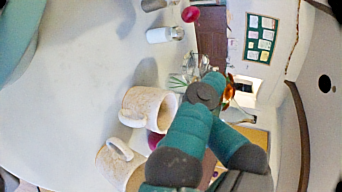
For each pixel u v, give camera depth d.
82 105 0.142
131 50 0.205
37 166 0.069
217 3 1.198
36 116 0.077
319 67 0.642
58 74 0.100
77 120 0.137
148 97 0.190
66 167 0.116
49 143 0.094
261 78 2.255
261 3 1.037
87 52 0.130
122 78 0.203
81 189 0.136
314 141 0.685
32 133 0.071
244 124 2.647
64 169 0.112
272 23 1.188
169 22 0.294
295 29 0.887
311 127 0.865
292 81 1.689
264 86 2.366
